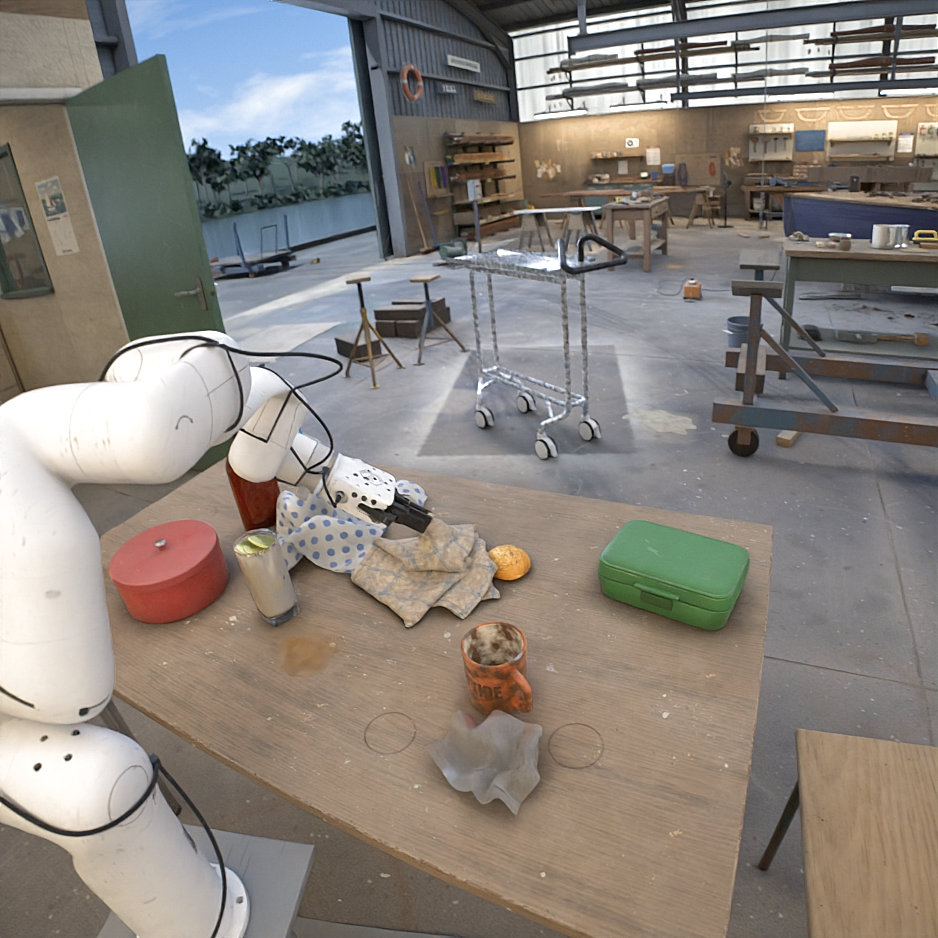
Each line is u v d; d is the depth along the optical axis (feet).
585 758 2.099
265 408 2.545
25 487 1.271
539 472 9.143
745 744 2.039
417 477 4.276
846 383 11.008
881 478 7.788
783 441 8.957
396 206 32.030
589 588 2.995
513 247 32.641
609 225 22.776
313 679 2.610
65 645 1.273
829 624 5.524
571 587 3.020
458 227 37.612
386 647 2.766
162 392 1.398
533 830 1.860
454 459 9.842
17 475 1.275
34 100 7.601
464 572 3.100
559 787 2.001
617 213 22.485
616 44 17.213
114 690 2.619
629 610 2.808
